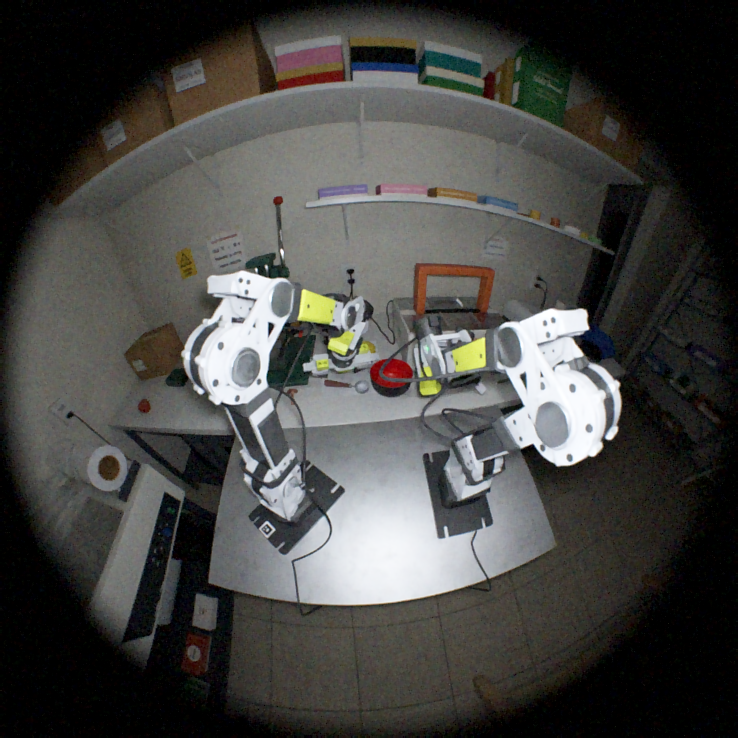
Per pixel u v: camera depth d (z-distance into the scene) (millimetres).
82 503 268
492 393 680
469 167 630
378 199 556
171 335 882
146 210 522
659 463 837
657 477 767
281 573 302
